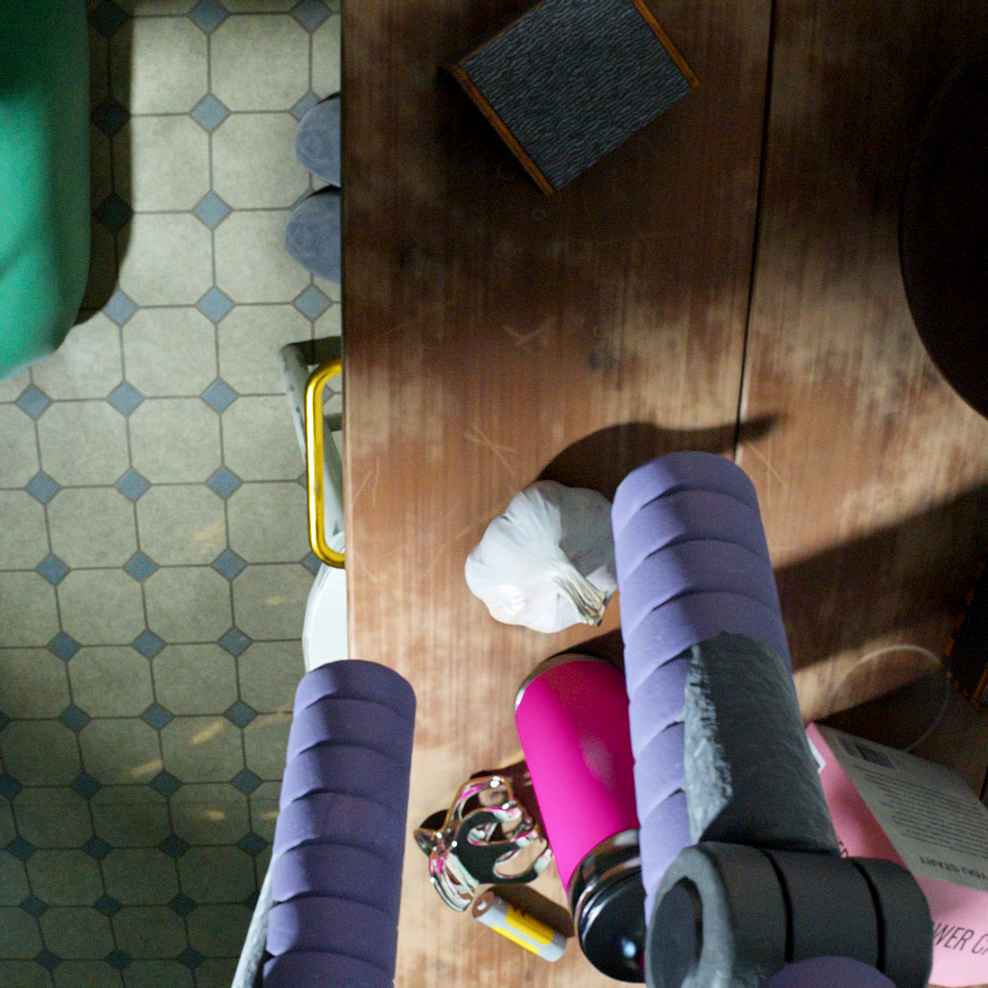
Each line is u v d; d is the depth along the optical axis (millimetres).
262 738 1491
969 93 427
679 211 443
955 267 465
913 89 436
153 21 1152
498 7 405
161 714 1458
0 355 1091
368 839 123
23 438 1300
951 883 449
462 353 453
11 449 1302
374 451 463
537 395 463
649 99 388
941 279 457
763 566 106
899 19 425
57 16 1018
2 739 1440
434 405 459
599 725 456
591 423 471
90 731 1453
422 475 469
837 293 464
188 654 1431
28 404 1286
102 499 1341
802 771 87
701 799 87
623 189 437
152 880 1554
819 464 492
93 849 1522
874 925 75
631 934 379
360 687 135
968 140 445
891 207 454
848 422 487
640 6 376
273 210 1247
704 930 75
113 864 1535
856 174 447
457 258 438
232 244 1254
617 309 455
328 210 1210
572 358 460
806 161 442
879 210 454
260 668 1452
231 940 1611
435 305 444
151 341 1281
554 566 436
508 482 475
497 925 545
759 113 433
